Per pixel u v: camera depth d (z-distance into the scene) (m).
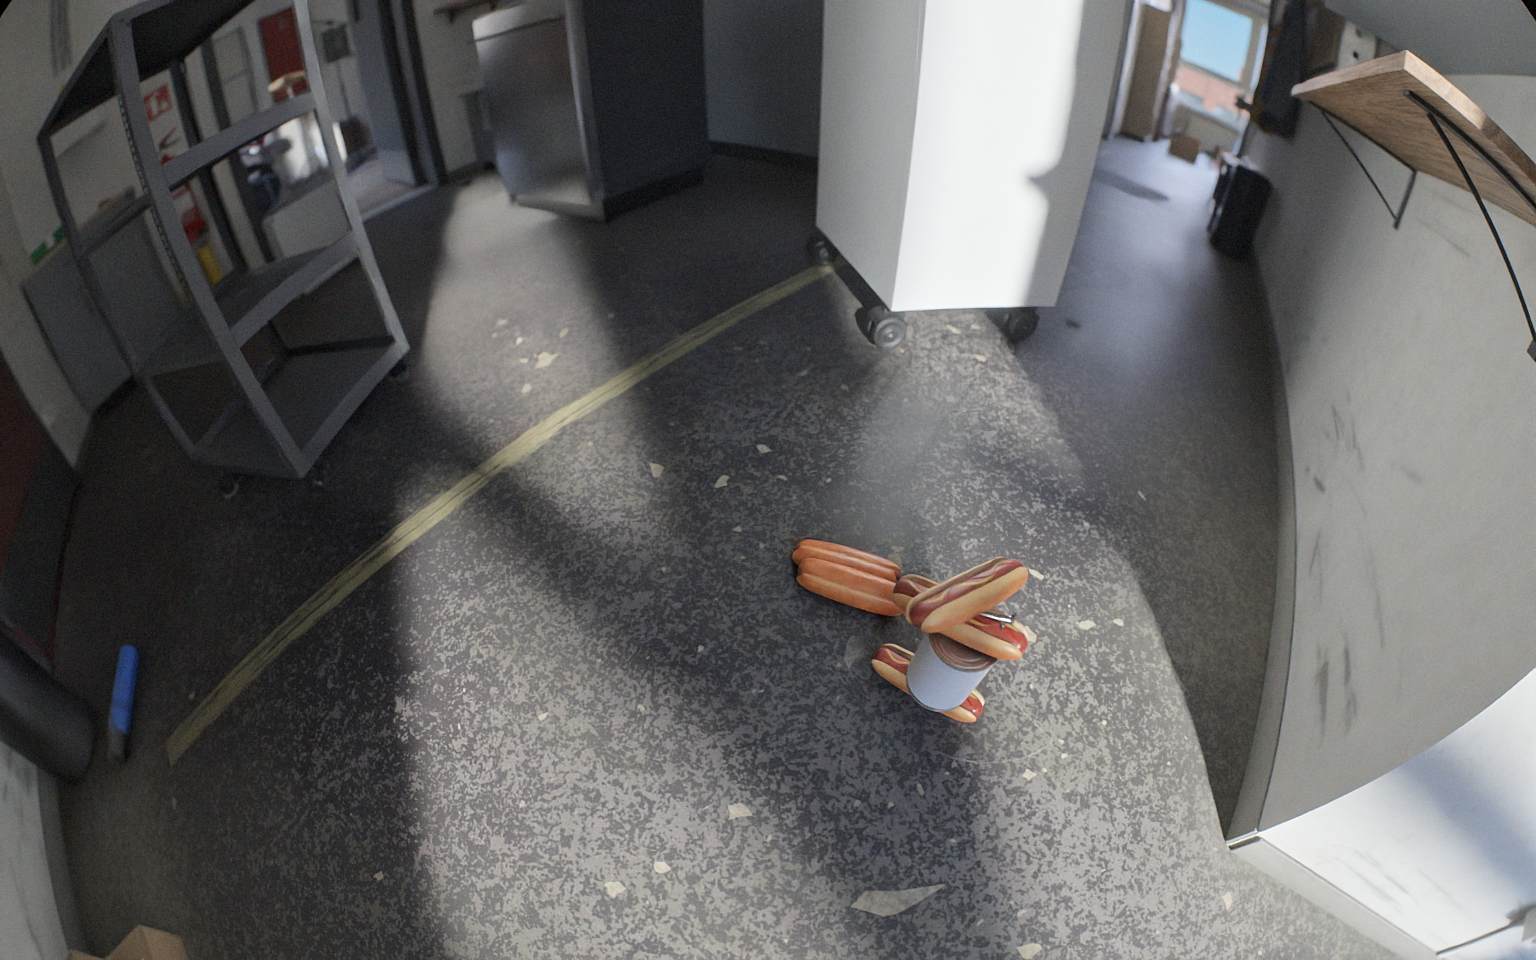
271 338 1.028
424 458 0.919
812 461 0.898
